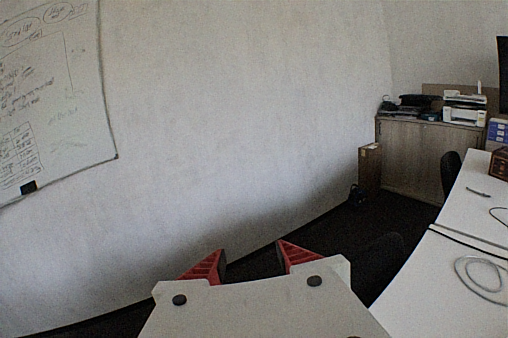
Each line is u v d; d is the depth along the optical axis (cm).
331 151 185.3
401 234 157.7
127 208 99.2
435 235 53.0
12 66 37.6
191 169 118.3
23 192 54.4
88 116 75.3
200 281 9.2
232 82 119.9
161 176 108.4
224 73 115.5
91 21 60.4
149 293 114.3
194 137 115.1
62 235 75.2
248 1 109.0
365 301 44.9
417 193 196.5
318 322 5.2
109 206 92.5
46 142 62.6
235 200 140.5
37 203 63.7
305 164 170.2
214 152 124.5
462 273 37.0
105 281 94.3
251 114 132.8
